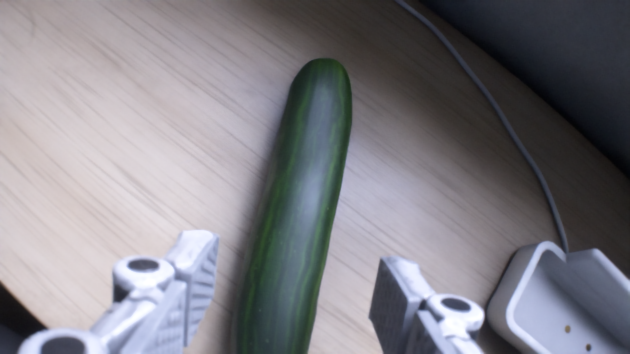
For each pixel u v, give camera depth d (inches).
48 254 7.63
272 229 7.41
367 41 10.77
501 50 12.15
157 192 8.51
